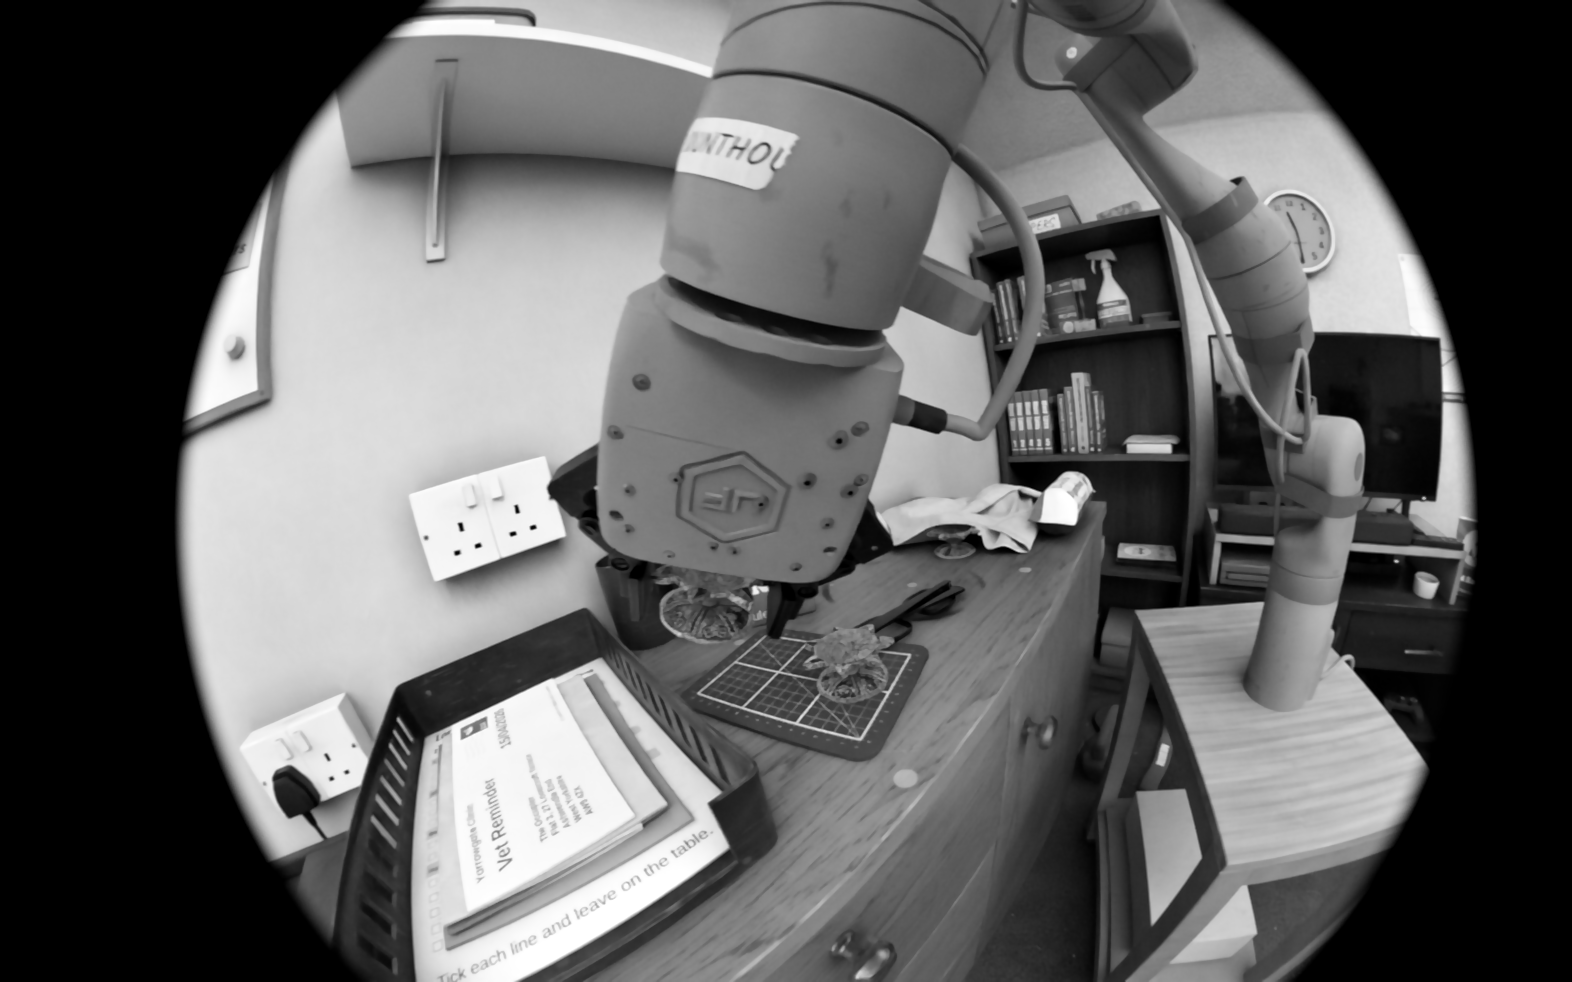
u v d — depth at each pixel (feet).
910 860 0.684
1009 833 1.285
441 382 0.976
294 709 0.575
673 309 0.306
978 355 3.694
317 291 0.581
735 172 0.222
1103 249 3.155
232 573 0.441
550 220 1.142
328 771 0.581
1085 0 0.225
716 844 0.563
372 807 0.405
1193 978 0.816
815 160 0.214
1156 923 0.813
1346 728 0.654
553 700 0.955
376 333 0.778
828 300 0.287
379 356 0.802
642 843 0.554
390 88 0.372
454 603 1.051
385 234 0.712
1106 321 3.278
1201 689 1.199
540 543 1.180
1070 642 1.561
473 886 0.382
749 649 1.236
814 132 0.203
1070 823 2.488
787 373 0.357
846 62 0.170
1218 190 0.563
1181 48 0.335
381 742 0.570
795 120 0.198
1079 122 2.606
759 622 1.394
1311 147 1.189
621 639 1.359
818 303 0.287
